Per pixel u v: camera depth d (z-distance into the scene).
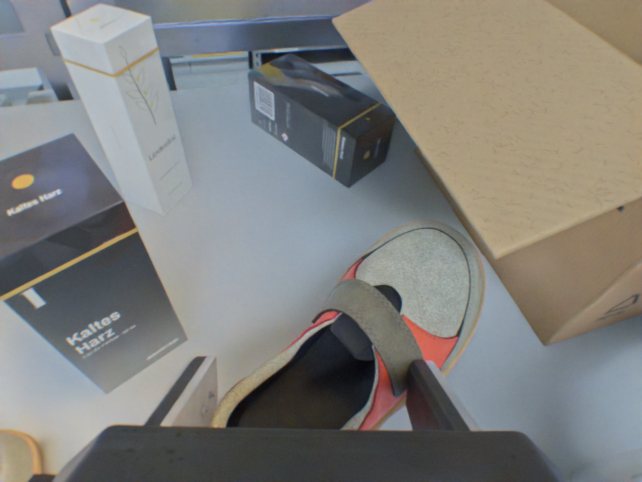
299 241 0.300
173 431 0.084
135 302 0.189
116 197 0.150
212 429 0.085
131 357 0.215
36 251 0.137
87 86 0.232
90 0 0.345
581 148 0.154
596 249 0.207
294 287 0.275
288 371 0.178
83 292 0.163
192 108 0.395
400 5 0.239
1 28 0.355
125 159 0.271
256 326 0.255
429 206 0.332
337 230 0.309
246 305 0.264
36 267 0.141
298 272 0.282
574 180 0.147
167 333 0.225
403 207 0.329
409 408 0.146
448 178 0.163
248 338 0.249
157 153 0.272
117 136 0.255
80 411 0.216
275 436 0.084
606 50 0.177
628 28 0.331
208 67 2.072
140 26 0.220
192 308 0.260
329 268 0.286
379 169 0.356
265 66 0.353
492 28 0.206
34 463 0.186
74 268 0.153
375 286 0.164
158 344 0.225
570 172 0.150
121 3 0.401
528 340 0.261
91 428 0.211
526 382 0.243
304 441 0.082
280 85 0.335
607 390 0.243
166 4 0.405
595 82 0.169
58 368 0.229
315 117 0.315
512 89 0.180
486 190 0.156
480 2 0.220
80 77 0.229
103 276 0.165
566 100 0.168
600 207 0.139
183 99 0.404
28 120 0.368
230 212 0.313
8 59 0.365
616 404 0.237
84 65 0.219
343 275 0.191
